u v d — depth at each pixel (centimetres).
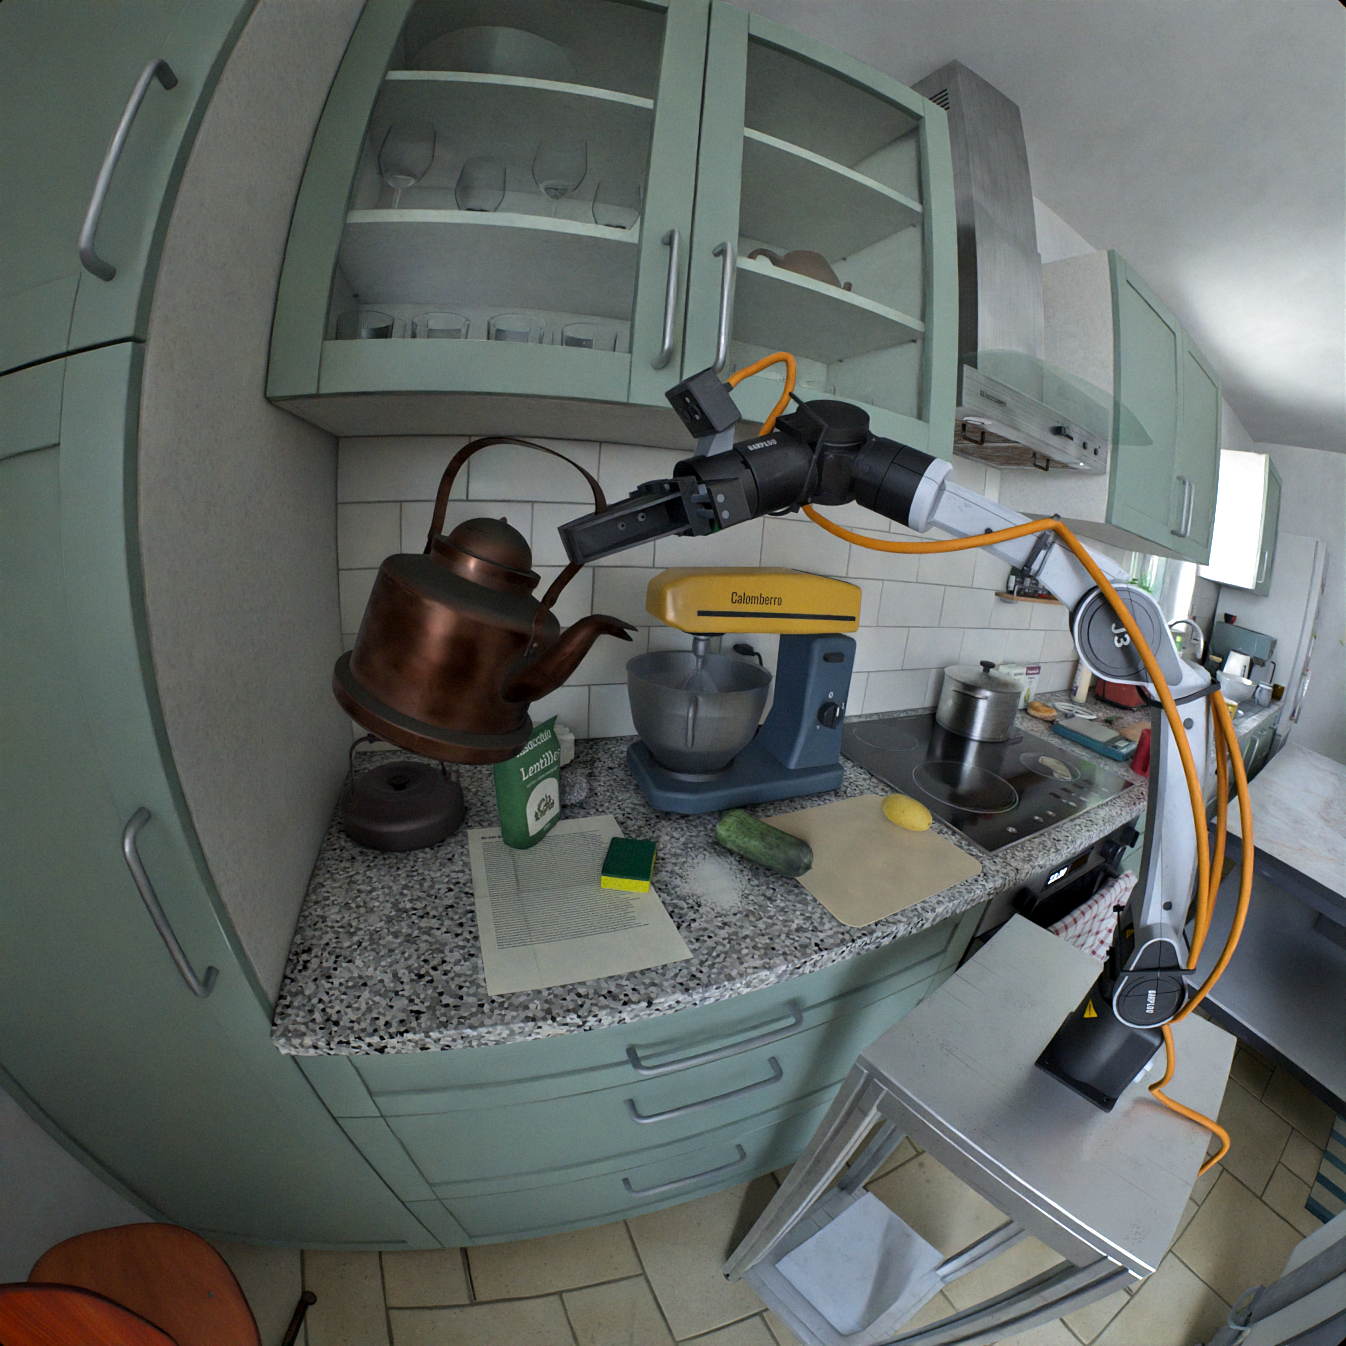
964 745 108.4
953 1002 41.5
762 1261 58.2
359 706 33.0
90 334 16.4
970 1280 52.8
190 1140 34.2
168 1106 32.2
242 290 30.1
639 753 88.4
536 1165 54.1
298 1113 37.7
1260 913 116.4
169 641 27.7
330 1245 48.1
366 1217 48.4
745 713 75.6
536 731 66.8
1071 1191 20.3
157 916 24.7
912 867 66.7
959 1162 27.6
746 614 75.8
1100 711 140.0
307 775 58.7
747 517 30.7
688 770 81.2
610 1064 50.0
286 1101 36.8
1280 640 179.5
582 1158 56.6
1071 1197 19.8
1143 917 27.5
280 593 51.4
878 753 102.6
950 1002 41.6
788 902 60.2
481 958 47.7
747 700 74.9
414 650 33.0
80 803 24.2
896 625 121.3
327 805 66.2
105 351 17.3
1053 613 145.7
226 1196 38.5
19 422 15.6
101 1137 28.7
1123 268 75.5
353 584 78.9
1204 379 102.0
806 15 55.3
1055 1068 31.5
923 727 118.0
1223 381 158.8
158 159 13.5
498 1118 47.0
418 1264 56.5
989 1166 25.1
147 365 20.3
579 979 46.8
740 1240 70.8
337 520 75.0
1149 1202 16.6
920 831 75.6
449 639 33.1
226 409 33.0
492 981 45.0
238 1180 38.4
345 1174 42.9
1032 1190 21.6
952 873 65.0
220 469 33.8
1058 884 77.2
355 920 49.2
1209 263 87.3
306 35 18.8
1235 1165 50.1
